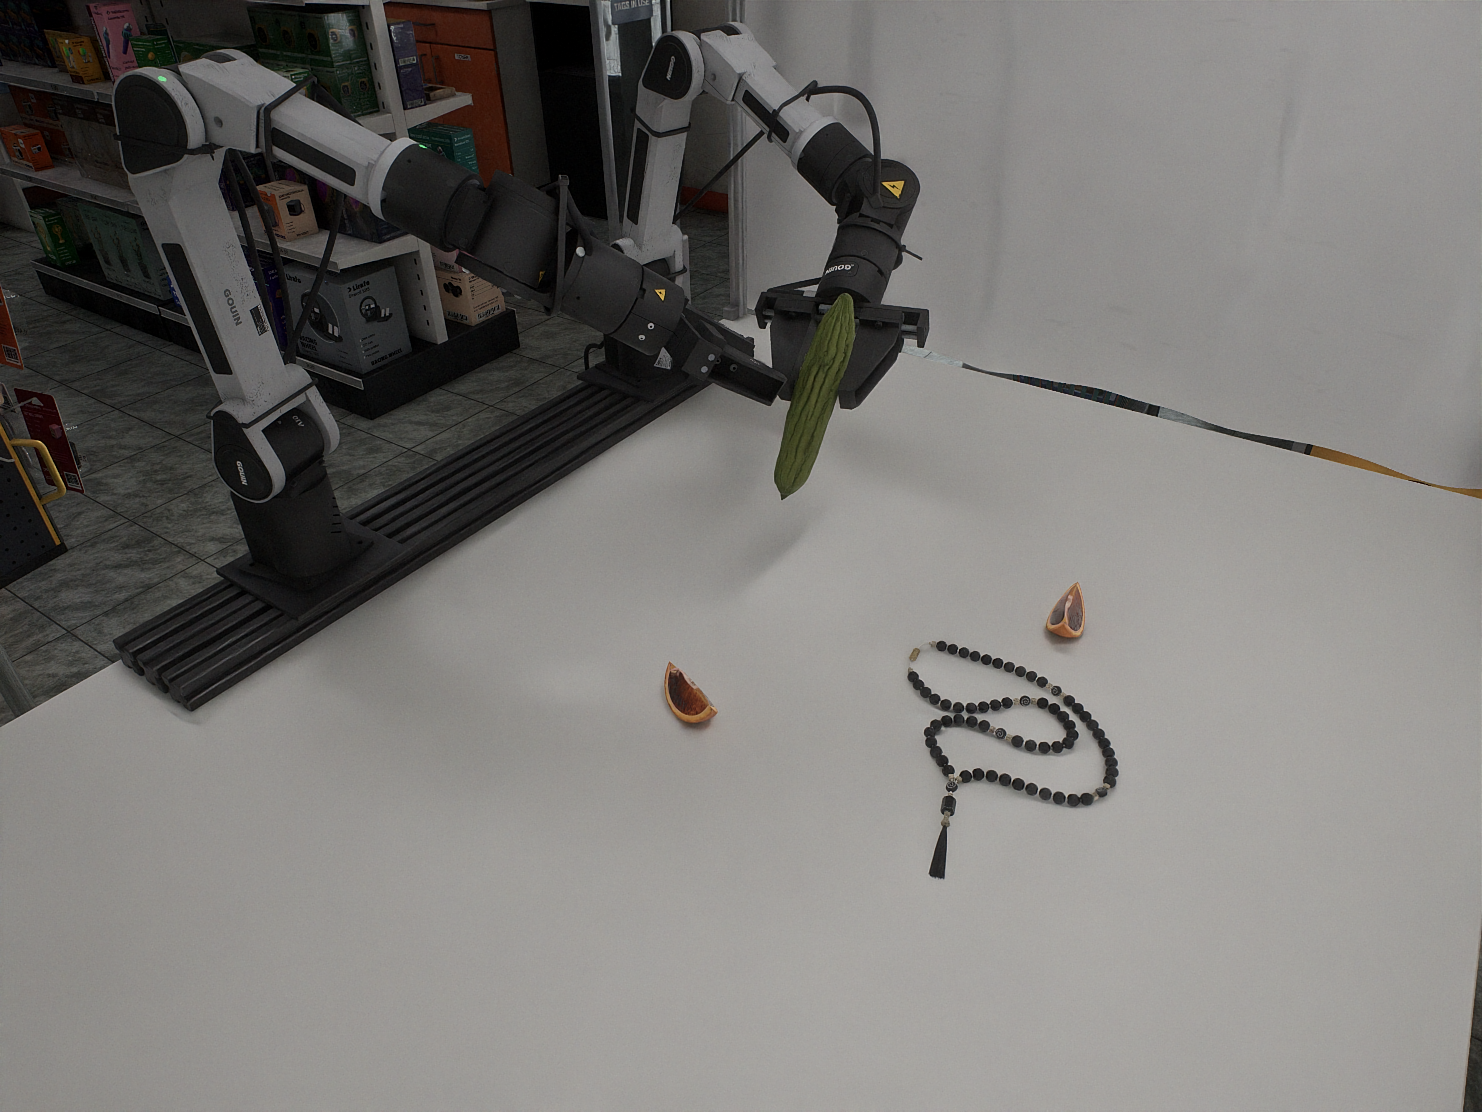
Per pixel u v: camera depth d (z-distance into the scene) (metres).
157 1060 0.600
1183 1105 0.570
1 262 4.365
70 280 3.835
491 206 0.666
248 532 0.928
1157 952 0.648
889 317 0.829
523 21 4.523
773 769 0.781
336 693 0.858
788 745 0.801
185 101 0.669
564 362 3.434
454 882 0.700
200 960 0.654
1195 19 1.046
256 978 0.643
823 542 1.032
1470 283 1.010
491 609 0.950
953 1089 0.579
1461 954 0.644
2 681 1.738
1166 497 1.092
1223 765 0.777
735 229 1.455
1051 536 1.035
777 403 1.289
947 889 0.689
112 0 3.306
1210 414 1.224
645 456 1.183
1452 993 0.622
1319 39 0.988
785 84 0.953
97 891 0.698
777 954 0.651
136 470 2.877
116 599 2.380
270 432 0.856
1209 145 1.096
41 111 3.651
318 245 2.940
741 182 1.412
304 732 0.821
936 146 1.266
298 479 0.879
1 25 3.549
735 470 1.153
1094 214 1.194
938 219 1.313
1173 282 1.187
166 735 0.821
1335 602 0.939
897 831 0.730
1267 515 1.061
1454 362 1.046
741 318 1.521
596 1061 0.595
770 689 0.854
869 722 0.821
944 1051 0.597
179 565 2.490
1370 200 1.023
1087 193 1.185
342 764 0.792
